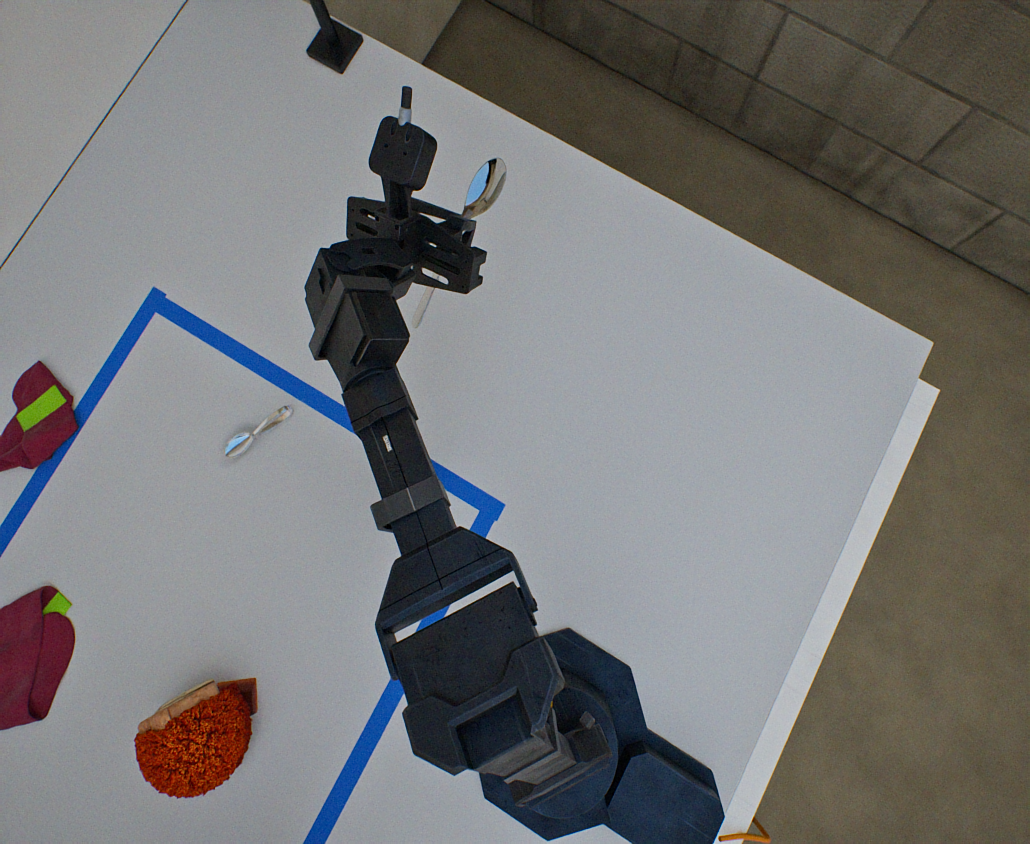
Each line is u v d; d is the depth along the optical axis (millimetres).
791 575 810
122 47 913
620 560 817
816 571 810
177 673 805
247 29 960
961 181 1432
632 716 776
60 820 779
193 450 853
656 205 898
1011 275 1589
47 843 775
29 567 831
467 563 437
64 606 819
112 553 832
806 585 807
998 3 1084
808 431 840
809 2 1267
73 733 795
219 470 847
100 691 803
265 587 820
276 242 901
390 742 786
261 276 892
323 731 790
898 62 1273
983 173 1383
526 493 834
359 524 831
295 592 819
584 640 792
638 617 805
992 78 1198
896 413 842
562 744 542
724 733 780
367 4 1428
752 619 802
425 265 636
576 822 758
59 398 857
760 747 779
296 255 897
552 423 849
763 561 813
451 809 772
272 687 800
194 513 838
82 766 789
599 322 871
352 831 770
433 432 850
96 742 793
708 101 1648
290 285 889
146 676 805
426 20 1676
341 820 772
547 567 817
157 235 906
